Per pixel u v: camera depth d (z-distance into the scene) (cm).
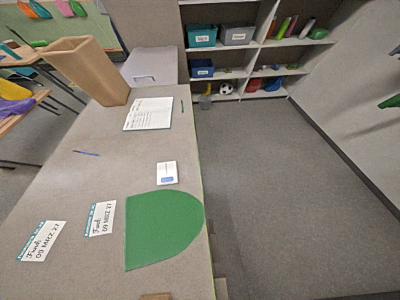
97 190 35.7
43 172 39.6
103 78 46.7
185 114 54.4
